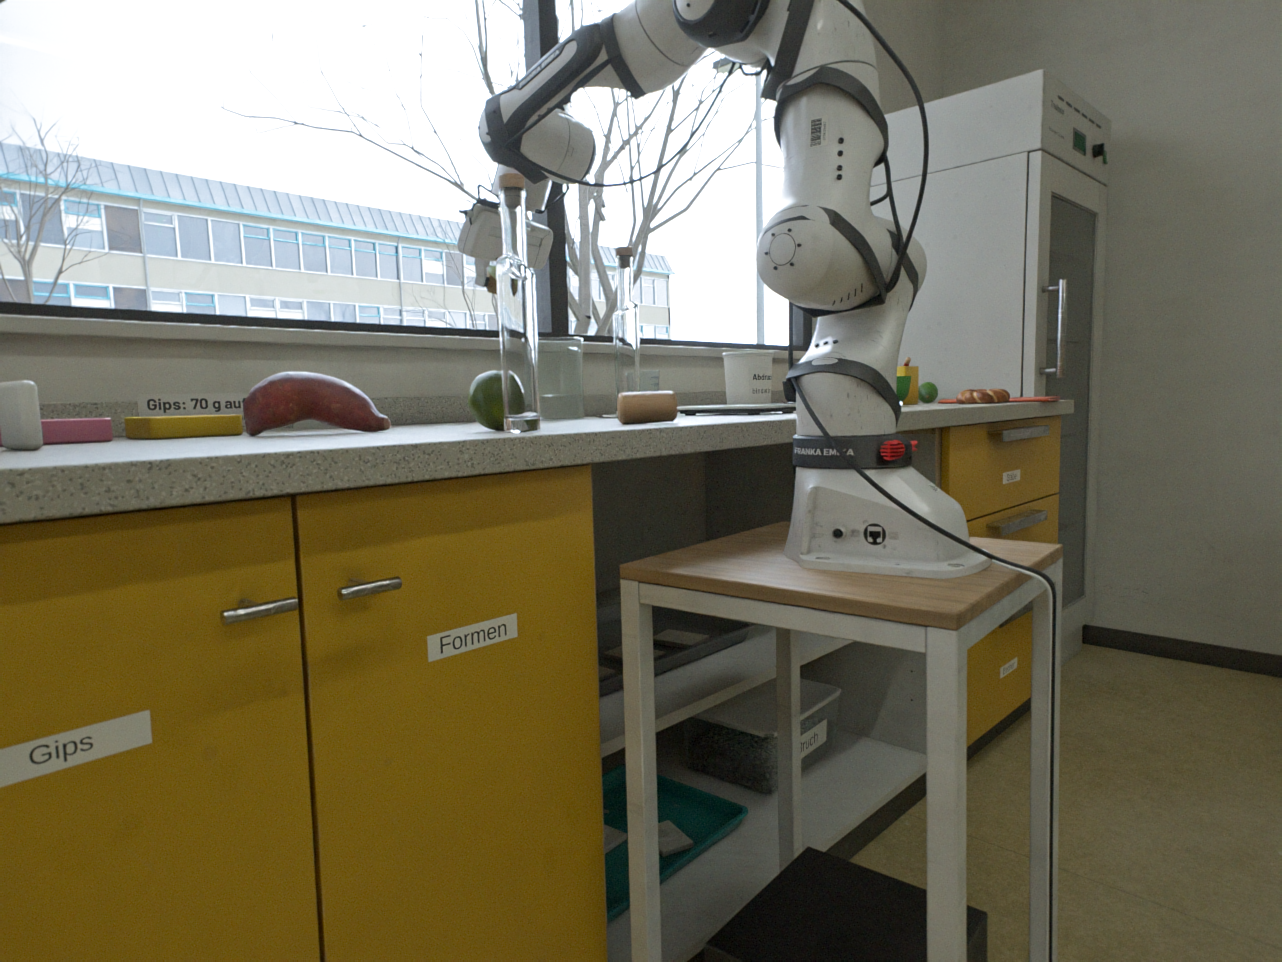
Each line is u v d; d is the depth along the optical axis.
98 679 0.607
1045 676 0.978
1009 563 0.837
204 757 0.662
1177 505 2.640
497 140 1.167
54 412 1.105
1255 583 2.524
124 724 0.620
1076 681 2.502
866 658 1.831
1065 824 1.691
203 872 0.667
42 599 0.580
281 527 0.696
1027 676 2.082
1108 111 2.675
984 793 1.824
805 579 0.824
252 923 0.697
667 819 1.506
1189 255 2.560
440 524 0.808
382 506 0.762
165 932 0.649
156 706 0.635
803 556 0.892
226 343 1.272
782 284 0.837
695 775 1.683
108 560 0.607
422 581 0.797
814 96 0.865
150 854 0.638
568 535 0.932
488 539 0.851
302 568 0.711
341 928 0.756
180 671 0.646
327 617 0.729
